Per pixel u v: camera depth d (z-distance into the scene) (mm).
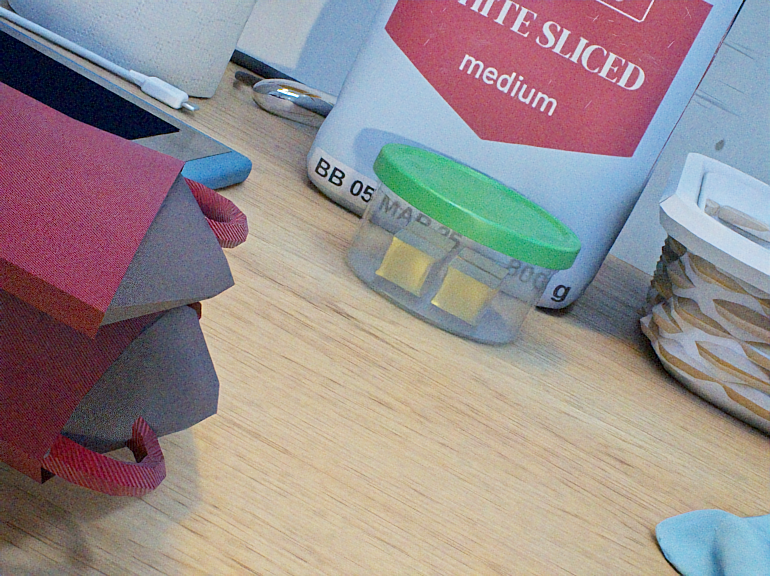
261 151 806
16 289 323
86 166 353
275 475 473
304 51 1011
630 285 912
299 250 684
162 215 370
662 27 733
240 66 965
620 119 743
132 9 807
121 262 322
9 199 322
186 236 375
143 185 370
